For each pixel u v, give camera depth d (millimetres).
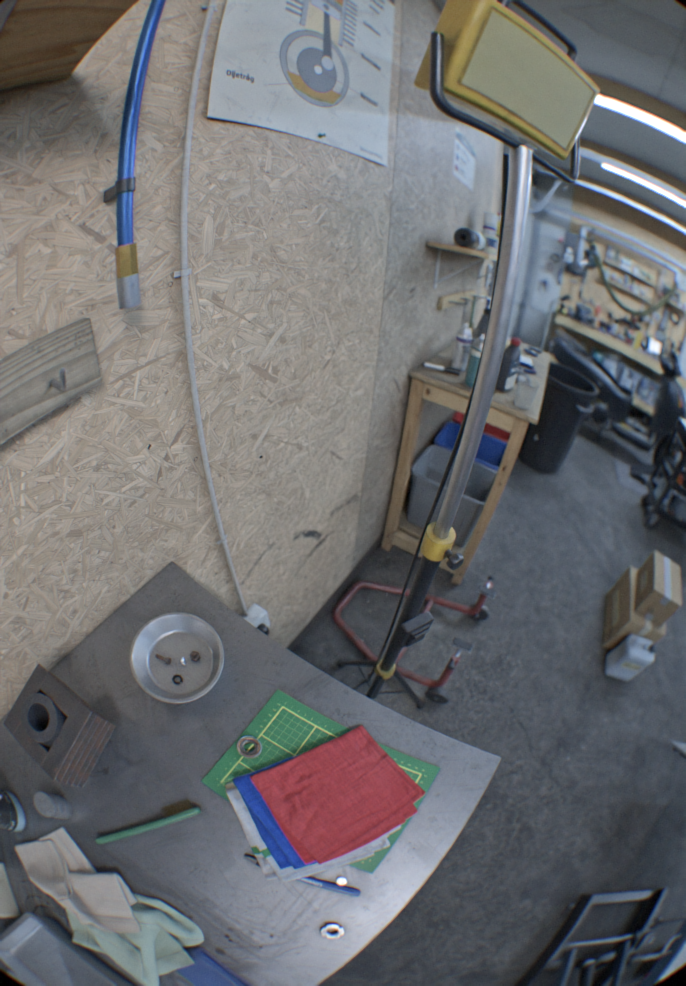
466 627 1431
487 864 590
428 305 1107
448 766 338
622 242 2271
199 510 595
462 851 659
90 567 419
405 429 1330
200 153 273
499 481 1213
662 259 2175
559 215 2748
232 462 625
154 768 302
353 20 187
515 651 1324
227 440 591
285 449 754
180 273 361
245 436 627
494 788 857
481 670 1268
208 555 662
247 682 426
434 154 691
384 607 1510
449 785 316
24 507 299
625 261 2490
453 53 99
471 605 1440
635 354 2696
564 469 2388
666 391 1996
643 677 1095
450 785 316
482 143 919
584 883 355
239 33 134
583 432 2897
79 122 122
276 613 1042
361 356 867
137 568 506
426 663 1304
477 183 1049
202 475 570
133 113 141
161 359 410
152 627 440
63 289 246
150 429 443
